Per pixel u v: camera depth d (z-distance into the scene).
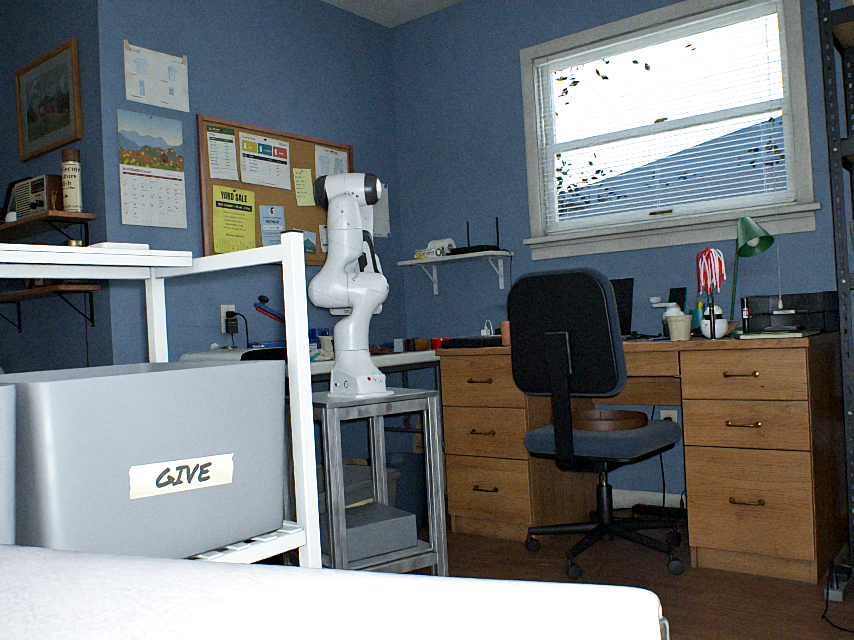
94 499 0.896
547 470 2.978
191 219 3.046
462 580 0.374
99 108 2.767
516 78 3.602
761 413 2.342
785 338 2.281
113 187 2.785
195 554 1.009
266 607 0.376
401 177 4.056
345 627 0.357
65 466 0.868
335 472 2.205
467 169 3.793
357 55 3.857
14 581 0.424
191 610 0.382
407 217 4.040
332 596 0.374
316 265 3.550
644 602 0.339
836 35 2.581
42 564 0.437
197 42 3.099
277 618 0.368
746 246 2.844
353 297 2.410
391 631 0.351
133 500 0.937
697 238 3.089
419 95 3.964
